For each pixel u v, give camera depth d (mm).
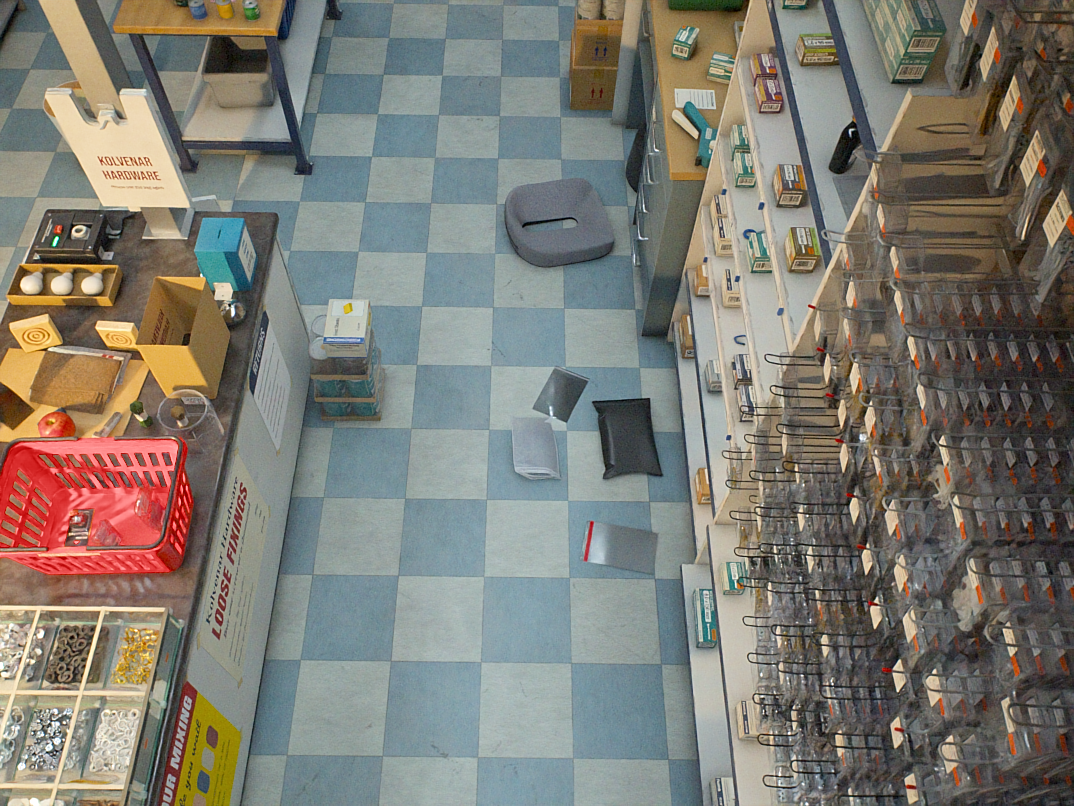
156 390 2500
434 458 3375
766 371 2292
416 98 4462
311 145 4273
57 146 4249
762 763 2372
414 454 3383
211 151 4243
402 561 3153
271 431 2933
